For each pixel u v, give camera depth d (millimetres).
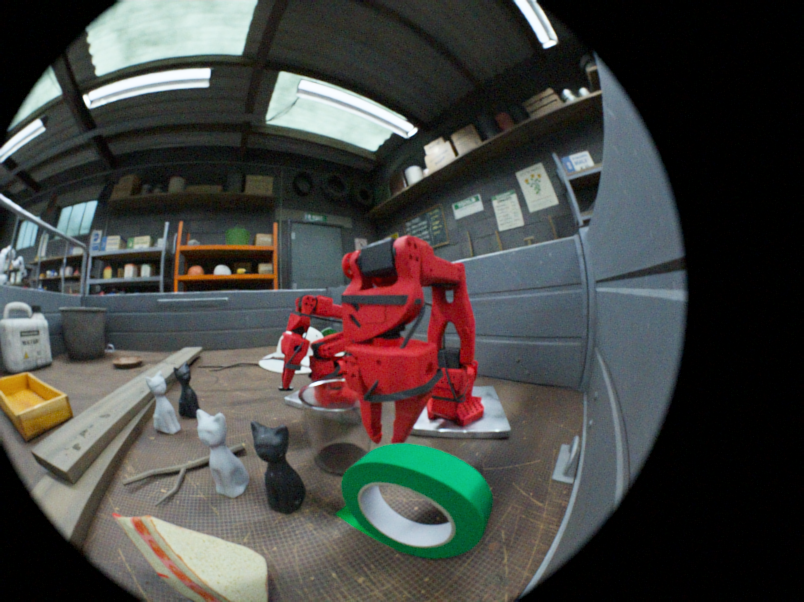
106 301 681
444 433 225
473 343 218
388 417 320
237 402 393
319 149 2909
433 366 124
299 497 138
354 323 159
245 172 2567
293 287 2777
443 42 703
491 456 148
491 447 164
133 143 1562
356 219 3327
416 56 1008
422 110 1878
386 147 2830
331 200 3062
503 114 936
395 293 131
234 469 149
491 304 397
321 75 1365
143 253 1753
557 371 219
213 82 1221
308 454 231
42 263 841
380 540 81
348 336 162
